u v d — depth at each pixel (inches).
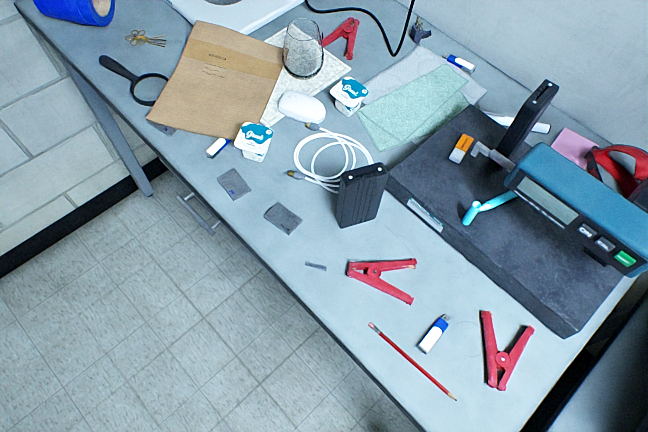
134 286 65.89
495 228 31.34
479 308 31.01
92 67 39.90
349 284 31.46
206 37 40.34
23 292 64.96
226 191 34.39
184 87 38.64
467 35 43.01
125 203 72.17
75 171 62.39
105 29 42.12
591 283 29.72
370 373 28.89
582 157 36.81
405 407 27.92
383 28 43.66
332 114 38.51
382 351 29.42
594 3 33.53
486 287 31.74
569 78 38.28
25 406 58.21
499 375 29.01
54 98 53.20
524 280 29.63
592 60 36.05
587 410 38.00
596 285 29.66
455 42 43.10
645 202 25.16
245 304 65.22
